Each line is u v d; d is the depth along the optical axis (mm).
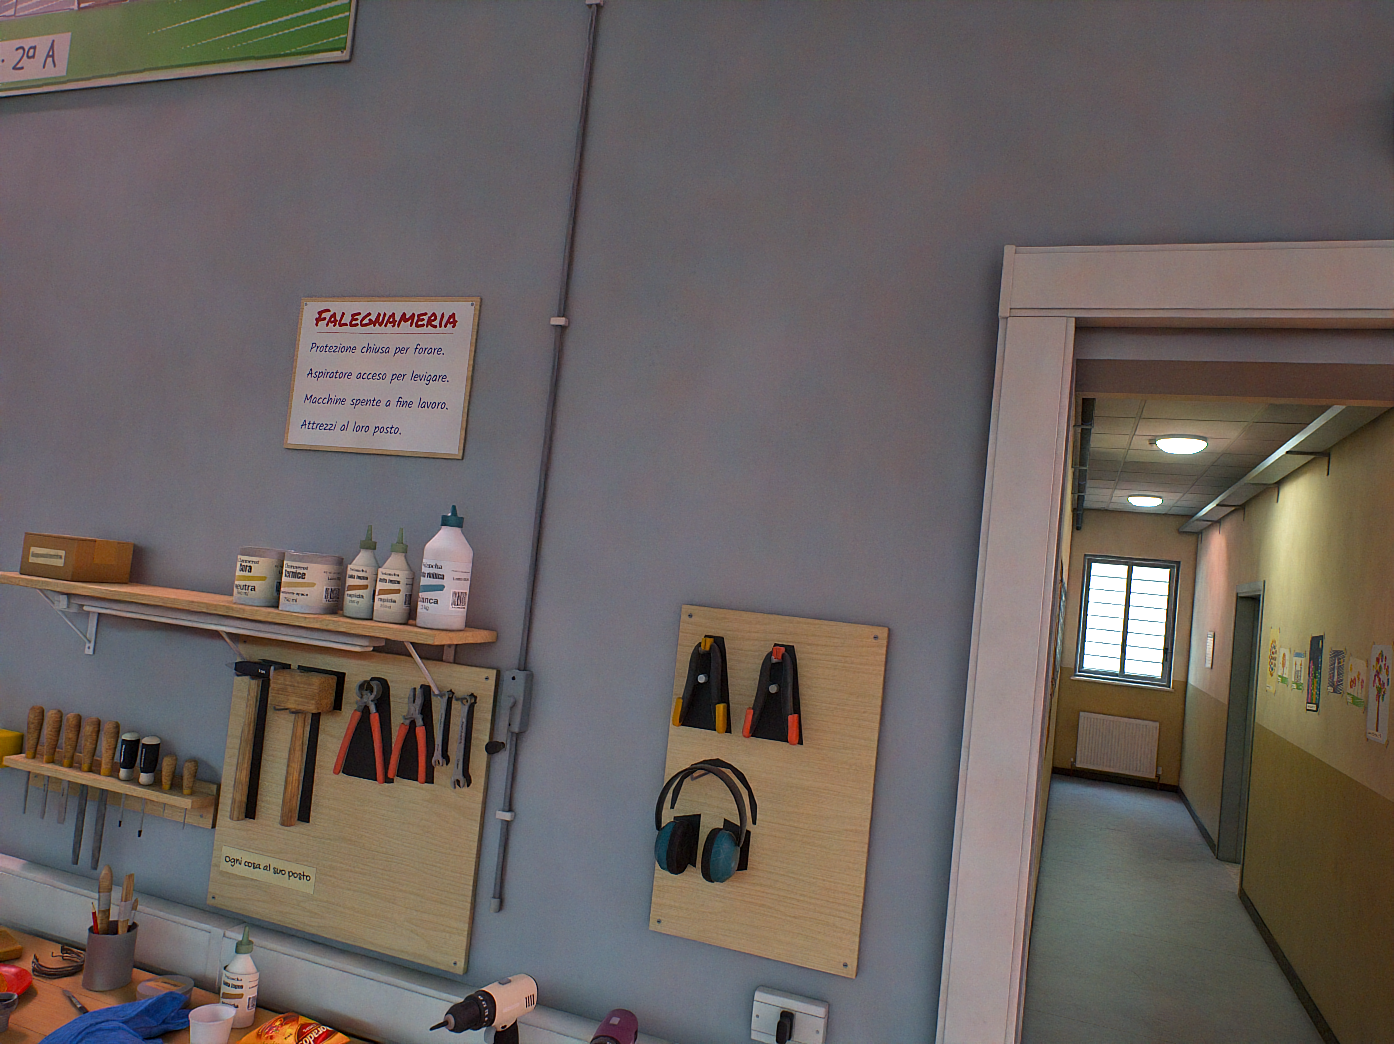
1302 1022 4701
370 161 2075
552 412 1866
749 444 1738
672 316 1808
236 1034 1792
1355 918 4229
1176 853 7906
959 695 1583
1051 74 1610
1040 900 6246
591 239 1879
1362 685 4405
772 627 1681
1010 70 1633
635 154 1861
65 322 2350
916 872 1584
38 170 2424
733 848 1596
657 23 1867
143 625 2190
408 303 2005
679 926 1695
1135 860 7538
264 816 2015
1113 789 10560
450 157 2006
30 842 2256
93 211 2347
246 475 2123
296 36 2161
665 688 1756
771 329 1741
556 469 1866
